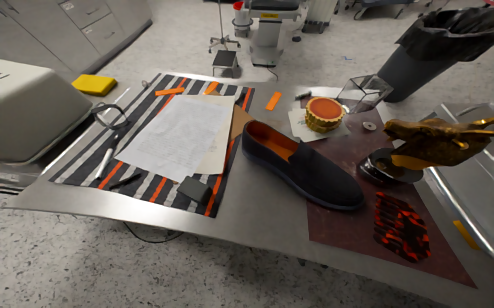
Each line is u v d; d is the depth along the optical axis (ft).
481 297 0.914
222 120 1.545
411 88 5.380
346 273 3.239
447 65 4.773
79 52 6.375
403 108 5.750
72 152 1.386
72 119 1.737
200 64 7.572
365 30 9.101
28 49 5.293
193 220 1.072
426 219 1.080
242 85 1.902
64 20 5.970
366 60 7.507
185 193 1.023
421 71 4.934
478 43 4.257
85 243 3.576
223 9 11.370
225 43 8.205
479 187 1.370
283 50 7.621
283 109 1.665
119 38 7.785
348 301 3.042
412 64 4.923
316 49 8.213
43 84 1.525
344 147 1.385
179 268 3.278
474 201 1.383
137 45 8.504
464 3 9.823
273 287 3.111
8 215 3.960
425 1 10.469
